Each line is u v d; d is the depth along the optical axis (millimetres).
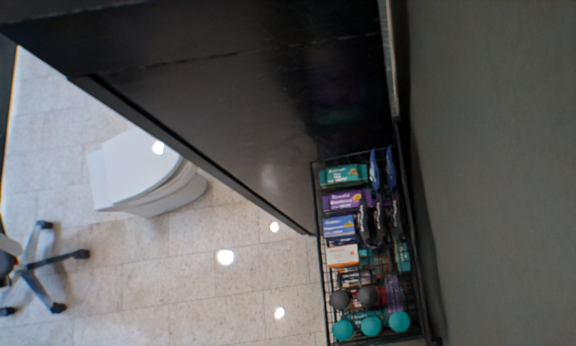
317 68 838
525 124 219
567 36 156
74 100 2780
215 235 2522
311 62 815
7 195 2620
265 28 703
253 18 676
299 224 2119
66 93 2795
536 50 188
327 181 1193
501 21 232
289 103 954
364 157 1350
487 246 368
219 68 790
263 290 2433
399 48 1229
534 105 201
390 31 1659
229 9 650
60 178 2640
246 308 2409
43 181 2638
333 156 1304
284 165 1316
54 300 2446
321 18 700
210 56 756
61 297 2450
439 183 687
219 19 667
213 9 645
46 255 2516
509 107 242
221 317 2400
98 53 701
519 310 288
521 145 231
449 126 485
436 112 586
